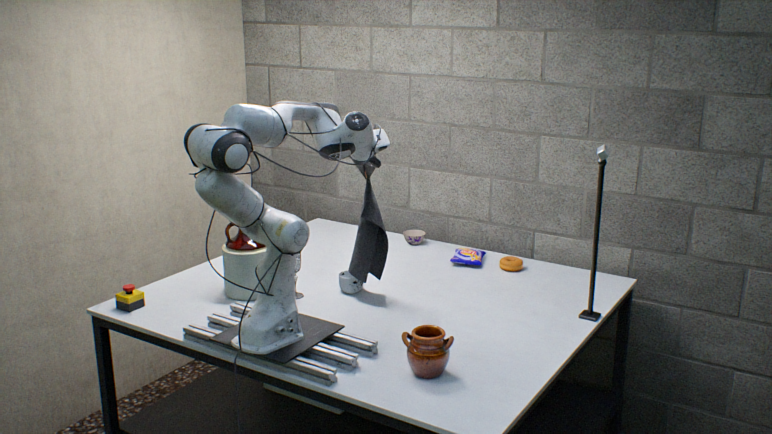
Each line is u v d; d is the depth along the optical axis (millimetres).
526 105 3008
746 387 2808
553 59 2905
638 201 2858
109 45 3077
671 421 2995
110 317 2534
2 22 2694
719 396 2870
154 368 3546
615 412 2934
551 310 2586
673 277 2855
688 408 2947
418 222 3417
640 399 3043
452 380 2116
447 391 2058
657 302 2913
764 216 2637
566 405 2899
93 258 3165
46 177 2927
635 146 2815
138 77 3221
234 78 3705
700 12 2592
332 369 2093
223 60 3625
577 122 2912
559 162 2989
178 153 3472
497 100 3070
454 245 3254
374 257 2699
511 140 3078
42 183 2916
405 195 3421
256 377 2228
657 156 2782
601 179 2391
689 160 2725
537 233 3113
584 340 2371
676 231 2809
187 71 3445
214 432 2720
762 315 2717
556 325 2468
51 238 2985
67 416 3176
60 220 3006
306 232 2148
